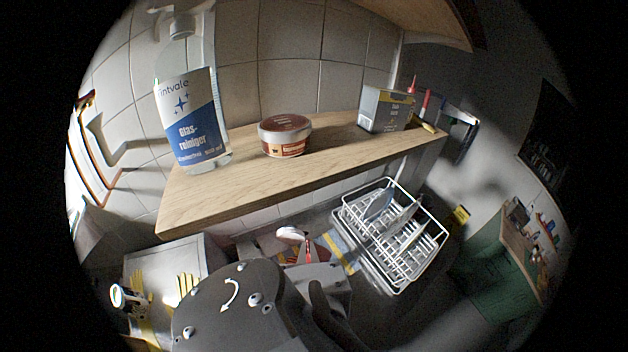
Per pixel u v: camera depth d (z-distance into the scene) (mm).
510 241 480
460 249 1237
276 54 242
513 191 683
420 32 267
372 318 344
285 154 203
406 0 127
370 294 417
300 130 191
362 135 290
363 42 306
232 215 144
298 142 201
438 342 512
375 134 302
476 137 1006
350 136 281
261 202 157
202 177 165
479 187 1083
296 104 346
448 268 1163
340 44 288
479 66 663
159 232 91
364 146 256
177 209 120
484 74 658
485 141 921
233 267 56
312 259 180
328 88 360
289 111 349
